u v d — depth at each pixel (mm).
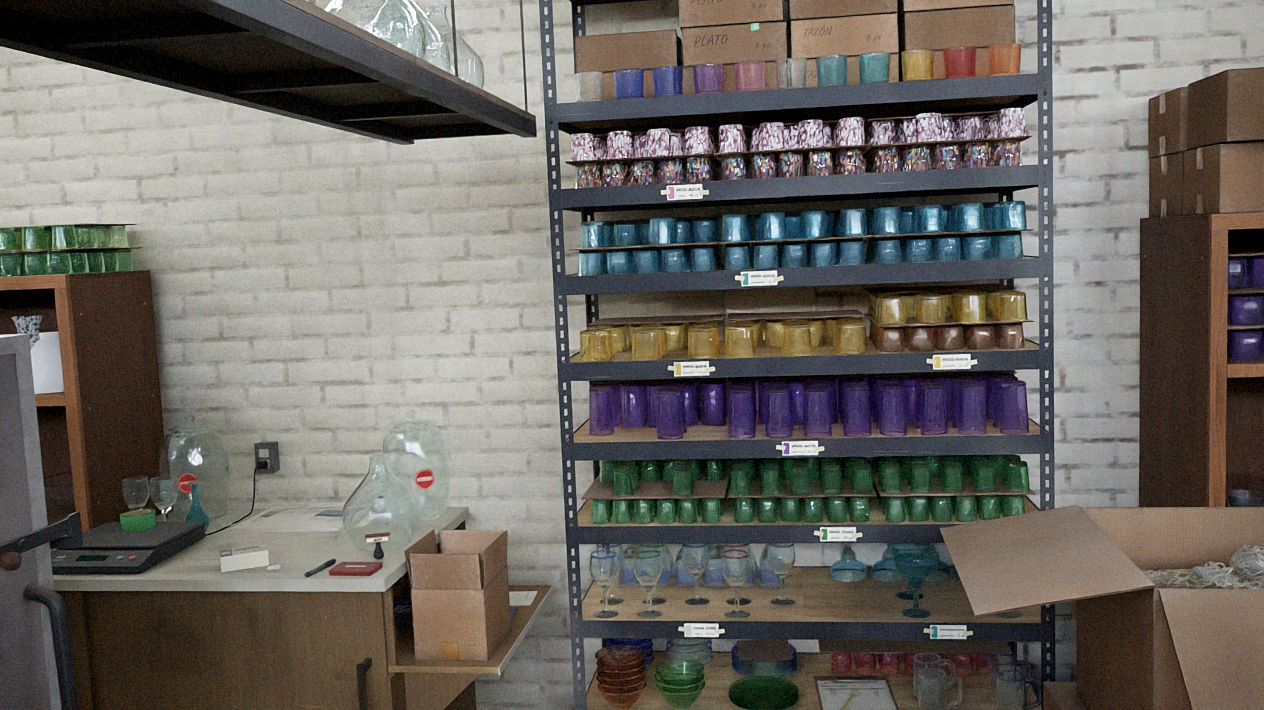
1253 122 2760
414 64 2020
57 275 3354
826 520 3109
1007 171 2882
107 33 1543
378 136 2827
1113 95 3382
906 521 3061
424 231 3729
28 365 2162
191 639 3108
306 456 3874
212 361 3890
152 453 3786
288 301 3821
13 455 2116
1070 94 3396
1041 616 2989
